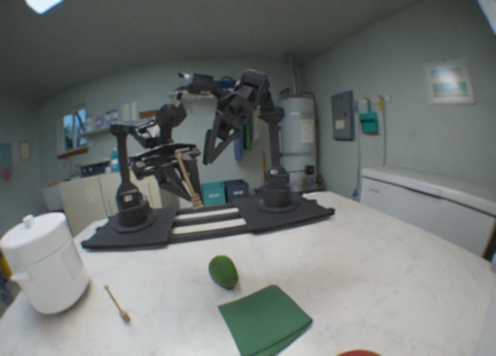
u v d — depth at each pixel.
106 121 1.835
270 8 1.104
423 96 0.840
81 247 0.503
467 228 0.358
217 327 0.271
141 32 1.174
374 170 1.034
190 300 0.341
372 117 1.383
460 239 0.392
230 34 1.573
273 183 0.803
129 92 1.964
